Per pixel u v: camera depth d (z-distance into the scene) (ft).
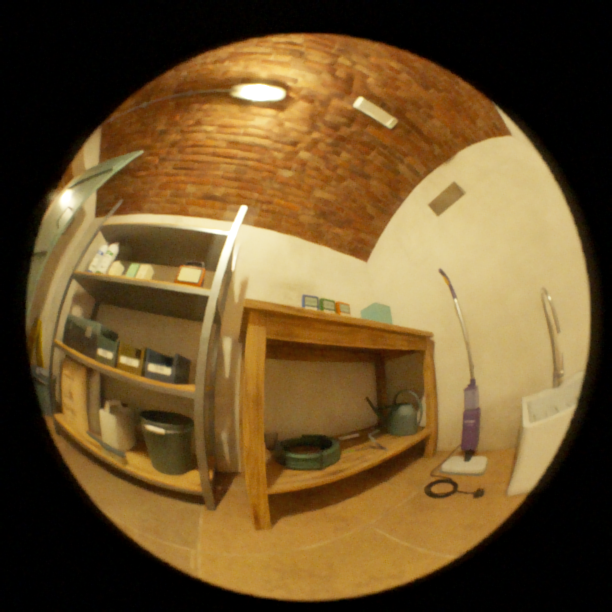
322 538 0.756
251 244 4.292
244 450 1.284
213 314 2.077
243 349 3.088
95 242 1.977
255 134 2.519
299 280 4.510
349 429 3.574
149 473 0.899
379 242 5.557
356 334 2.398
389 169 3.448
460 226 2.664
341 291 5.007
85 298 1.672
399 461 2.501
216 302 2.184
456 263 2.888
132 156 1.144
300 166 3.494
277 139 2.747
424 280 3.782
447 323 3.070
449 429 2.351
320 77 1.010
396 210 4.716
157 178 2.517
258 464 1.269
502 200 1.357
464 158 1.859
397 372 4.217
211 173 3.109
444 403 2.706
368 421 3.852
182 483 1.076
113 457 0.634
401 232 4.576
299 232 4.980
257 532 0.791
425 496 1.093
